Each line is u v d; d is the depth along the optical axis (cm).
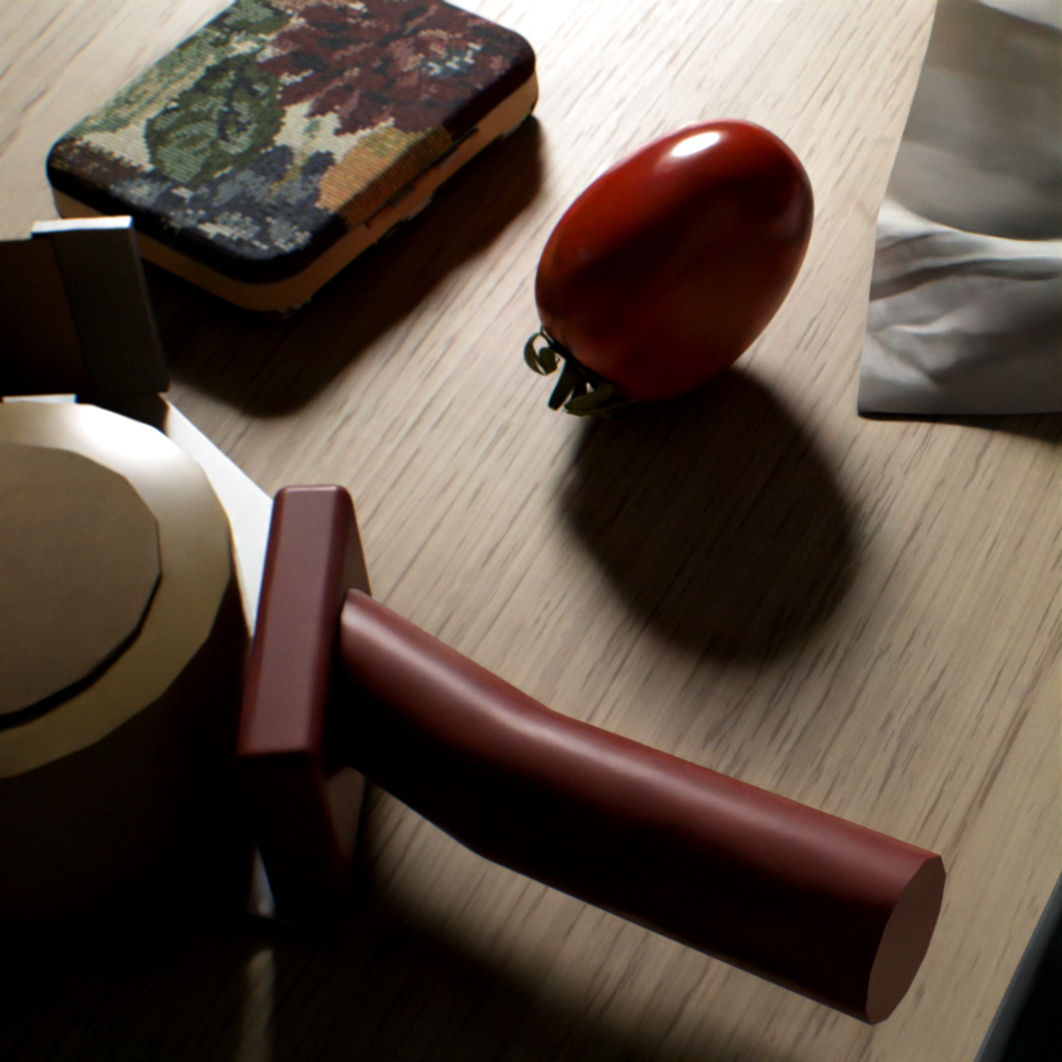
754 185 67.2
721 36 79.1
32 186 75.1
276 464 68.6
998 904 60.7
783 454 69.0
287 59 75.0
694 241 66.4
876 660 64.9
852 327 71.7
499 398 70.1
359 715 58.8
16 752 56.2
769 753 63.2
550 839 57.0
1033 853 61.5
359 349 71.2
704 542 67.1
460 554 66.8
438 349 71.2
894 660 64.9
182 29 79.4
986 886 61.0
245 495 67.6
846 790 62.6
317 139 72.9
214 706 59.2
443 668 59.0
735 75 78.0
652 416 69.7
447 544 67.0
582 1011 58.9
